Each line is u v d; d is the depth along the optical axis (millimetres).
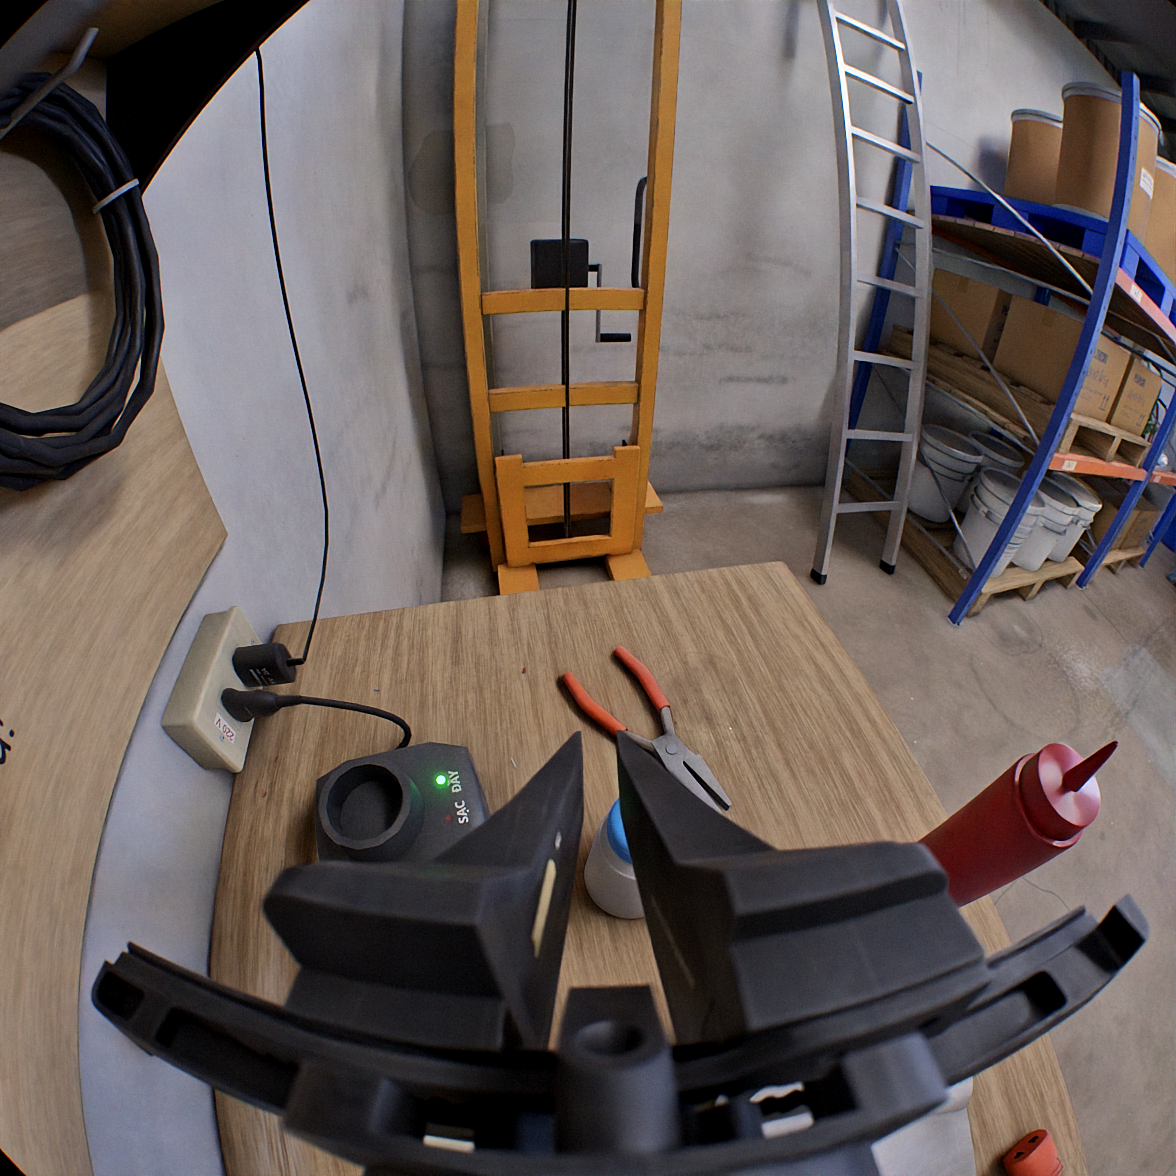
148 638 221
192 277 256
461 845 69
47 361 116
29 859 86
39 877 88
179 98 97
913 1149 121
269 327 422
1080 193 666
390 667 407
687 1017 60
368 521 844
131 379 154
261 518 428
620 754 105
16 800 90
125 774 187
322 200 513
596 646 437
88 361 150
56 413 109
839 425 1468
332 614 616
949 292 1412
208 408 318
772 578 518
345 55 414
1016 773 167
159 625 234
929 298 1279
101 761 158
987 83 858
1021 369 1202
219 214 268
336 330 658
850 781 337
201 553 293
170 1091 97
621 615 467
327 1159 117
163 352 241
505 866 64
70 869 110
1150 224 636
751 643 445
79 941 95
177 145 168
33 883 83
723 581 510
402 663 411
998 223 1014
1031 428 1132
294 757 330
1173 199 477
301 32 254
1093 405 1100
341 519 691
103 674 174
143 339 160
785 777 342
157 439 232
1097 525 1816
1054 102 816
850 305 1256
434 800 280
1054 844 137
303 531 539
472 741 358
